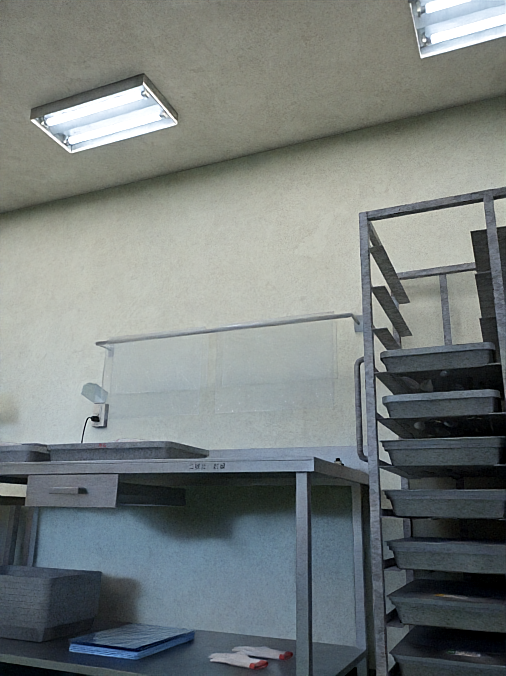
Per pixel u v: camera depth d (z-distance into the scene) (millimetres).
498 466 1721
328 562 2433
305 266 2868
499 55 2475
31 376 3373
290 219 2979
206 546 2664
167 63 2557
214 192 3222
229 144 3107
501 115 2686
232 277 3019
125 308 3240
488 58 2492
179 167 3322
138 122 2857
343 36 2394
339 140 2996
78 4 2269
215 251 3107
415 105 2784
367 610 2323
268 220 3030
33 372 3376
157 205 3360
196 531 2703
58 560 2953
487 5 2185
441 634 1954
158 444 2093
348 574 2389
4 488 3220
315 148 3040
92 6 2277
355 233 2811
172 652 2104
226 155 3202
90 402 3153
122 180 3464
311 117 2883
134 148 3158
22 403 3342
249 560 2567
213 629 2544
